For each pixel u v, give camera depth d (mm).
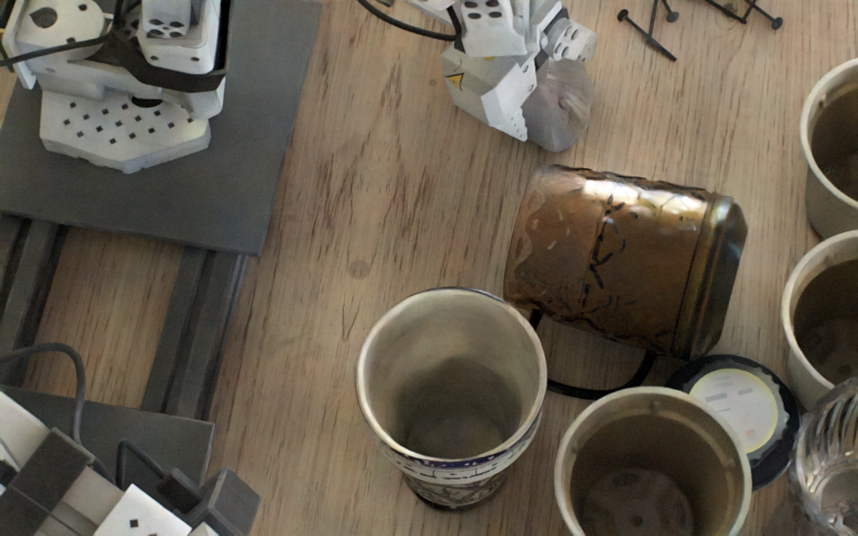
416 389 911
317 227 1006
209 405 962
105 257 1003
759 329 977
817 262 910
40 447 675
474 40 868
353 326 983
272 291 992
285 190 1016
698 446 895
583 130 999
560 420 960
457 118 1030
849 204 911
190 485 773
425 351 886
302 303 989
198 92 931
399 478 950
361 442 958
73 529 677
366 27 1055
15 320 957
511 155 1021
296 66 1005
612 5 1056
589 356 973
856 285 943
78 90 975
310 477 951
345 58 1047
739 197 1007
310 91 1039
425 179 1016
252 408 967
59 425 927
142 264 1000
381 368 869
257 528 941
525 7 875
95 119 978
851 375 961
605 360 972
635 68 1040
